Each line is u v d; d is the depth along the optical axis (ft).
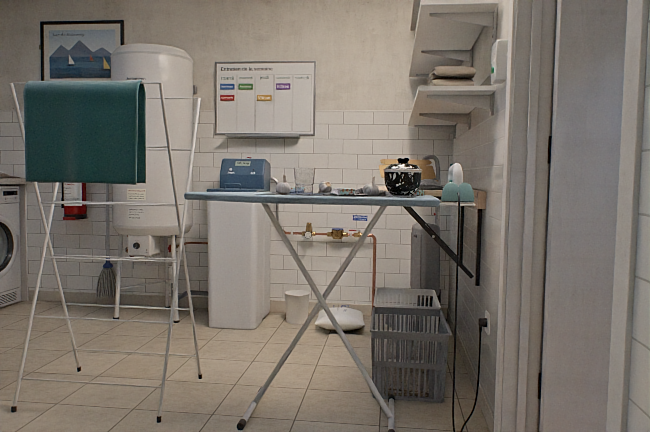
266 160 12.281
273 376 7.637
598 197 6.077
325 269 12.909
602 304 6.145
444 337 7.869
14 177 13.194
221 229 11.457
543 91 6.200
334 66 12.601
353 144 12.651
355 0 12.454
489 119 7.733
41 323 11.794
